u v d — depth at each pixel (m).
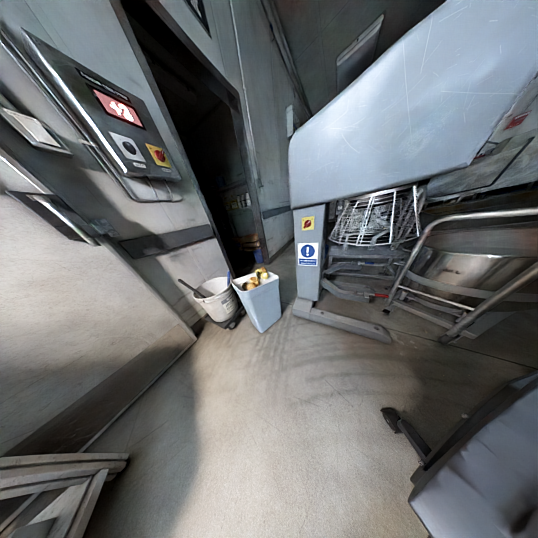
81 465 0.544
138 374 0.845
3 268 0.517
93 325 0.671
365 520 0.468
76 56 0.660
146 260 0.862
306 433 0.606
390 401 0.649
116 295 0.714
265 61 1.724
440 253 0.685
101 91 0.642
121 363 0.773
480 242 0.805
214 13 1.152
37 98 0.594
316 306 1.254
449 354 0.779
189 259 1.099
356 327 0.909
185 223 1.041
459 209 2.092
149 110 0.833
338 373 0.765
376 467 0.526
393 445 0.557
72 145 0.641
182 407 0.778
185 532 0.511
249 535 0.481
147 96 0.827
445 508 0.155
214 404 0.755
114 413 0.792
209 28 1.122
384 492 0.494
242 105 1.451
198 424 0.703
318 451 0.566
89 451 0.739
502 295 0.561
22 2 0.594
